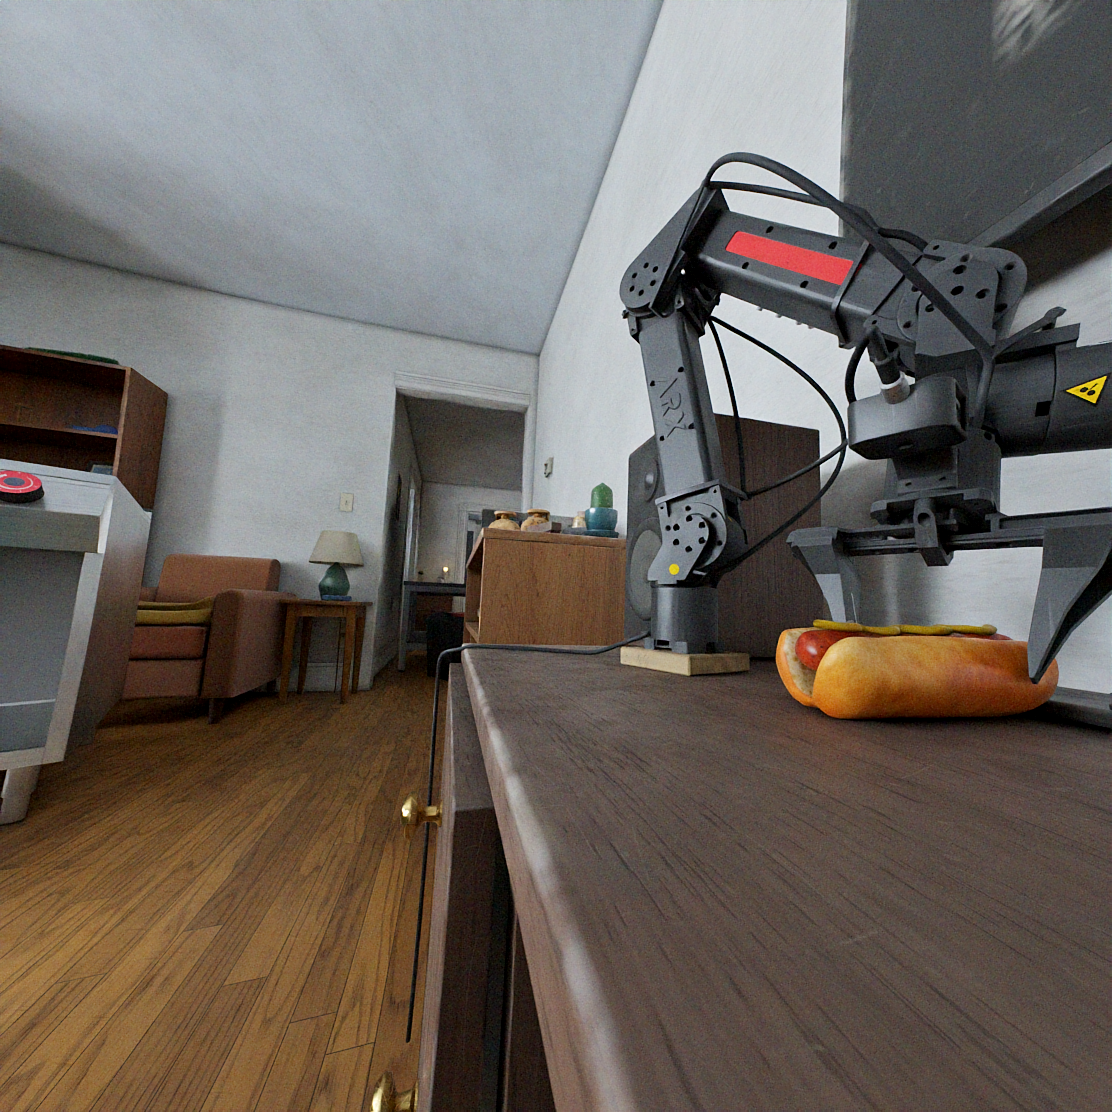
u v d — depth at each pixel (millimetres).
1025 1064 58
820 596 534
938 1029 61
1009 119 407
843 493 645
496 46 1577
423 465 6199
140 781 1406
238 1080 571
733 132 1003
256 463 2823
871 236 263
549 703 242
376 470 2999
